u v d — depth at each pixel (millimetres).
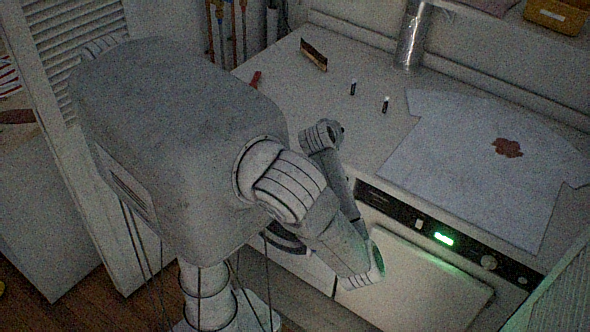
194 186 680
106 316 1890
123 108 744
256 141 737
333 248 813
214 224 760
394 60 1733
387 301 1668
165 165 679
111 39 960
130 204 916
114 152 801
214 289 1225
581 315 662
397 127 1498
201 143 693
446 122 1524
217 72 829
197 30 1747
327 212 748
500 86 1634
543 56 1496
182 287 1228
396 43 1794
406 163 1370
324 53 1809
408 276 1503
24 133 1446
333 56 1796
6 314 1858
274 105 783
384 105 1517
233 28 1884
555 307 807
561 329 720
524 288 1260
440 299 1472
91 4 1169
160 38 912
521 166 1388
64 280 1913
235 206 753
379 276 907
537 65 1526
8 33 1023
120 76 804
